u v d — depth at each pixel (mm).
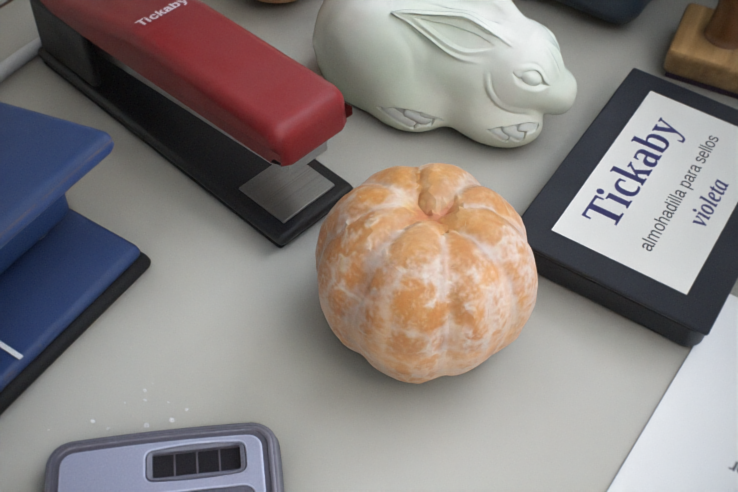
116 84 387
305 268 338
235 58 327
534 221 336
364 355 290
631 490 285
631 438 297
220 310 325
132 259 326
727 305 330
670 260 325
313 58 412
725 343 320
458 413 302
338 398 304
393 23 353
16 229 250
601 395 307
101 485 271
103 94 383
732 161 357
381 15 353
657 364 315
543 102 363
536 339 320
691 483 286
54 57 397
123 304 326
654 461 291
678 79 408
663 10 441
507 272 277
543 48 356
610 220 336
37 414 298
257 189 349
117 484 271
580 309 329
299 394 305
